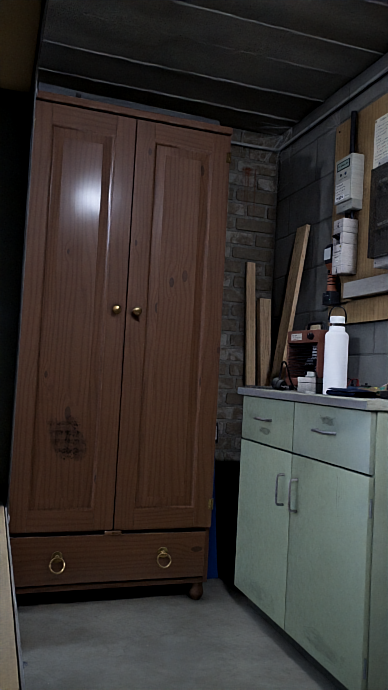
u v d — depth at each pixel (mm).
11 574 447
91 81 2686
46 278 2244
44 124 2248
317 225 2744
